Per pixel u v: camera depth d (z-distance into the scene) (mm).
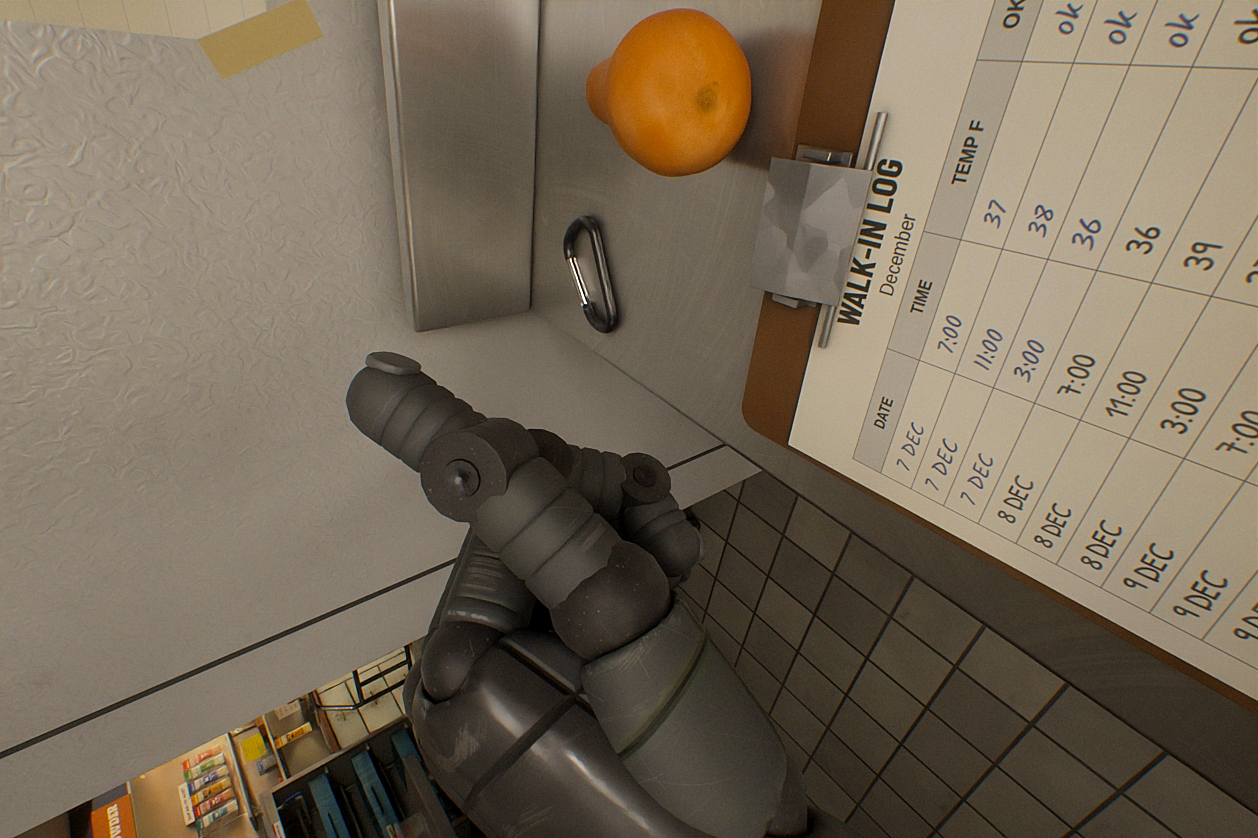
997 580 264
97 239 329
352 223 407
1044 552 240
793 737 1761
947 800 1400
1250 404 183
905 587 1326
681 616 108
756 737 104
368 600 592
